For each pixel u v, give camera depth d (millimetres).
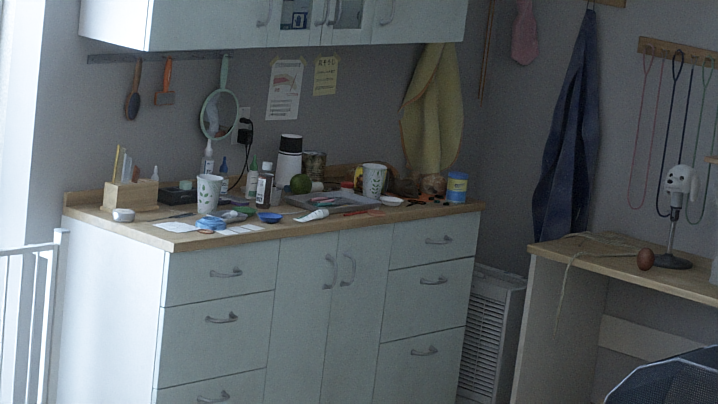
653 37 6490
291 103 6172
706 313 6437
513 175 6936
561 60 6754
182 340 5343
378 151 6566
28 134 5387
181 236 5297
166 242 5229
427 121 6581
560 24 6743
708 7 6335
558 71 6766
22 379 5549
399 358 6131
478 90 6923
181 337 5337
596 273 6616
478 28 6840
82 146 5528
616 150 6630
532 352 6419
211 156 5948
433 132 6578
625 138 6601
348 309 5876
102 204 5580
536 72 6830
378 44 6438
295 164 6071
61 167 5484
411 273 6077
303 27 5973
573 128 6626
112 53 5535
